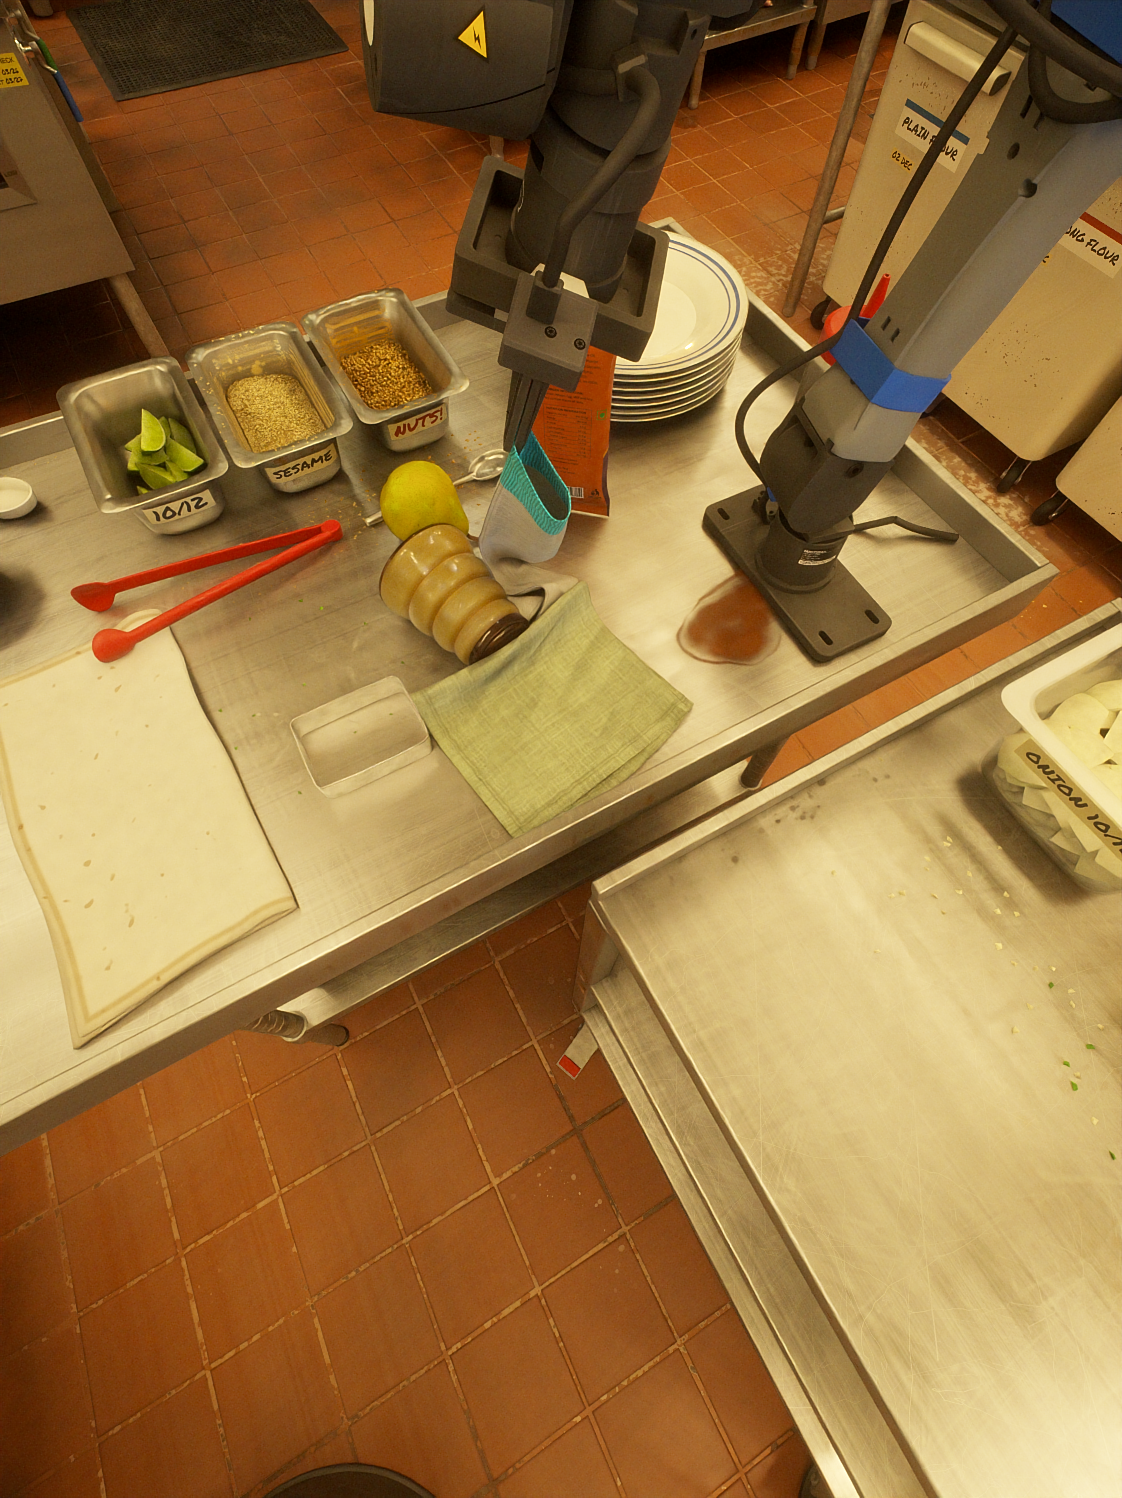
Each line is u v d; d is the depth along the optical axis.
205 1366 1.043
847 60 2.858
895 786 0.519
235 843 0.497
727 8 0.255
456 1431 1.009
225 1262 1.096
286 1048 1.229
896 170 1.672
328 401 0.625
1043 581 0.580
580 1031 1.137
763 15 2.580
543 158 0.306
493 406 0.718
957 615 0.563
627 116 0.272
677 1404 1.022
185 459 0.654
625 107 0.270
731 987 0.455
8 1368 1.044
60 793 0.518
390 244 2.311
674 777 0.512
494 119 0.264
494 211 0.354
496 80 0.250
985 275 0.378
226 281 2.219
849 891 0.484
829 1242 0.395
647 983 0.457
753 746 0.552
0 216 1.538
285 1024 0.953
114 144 2.566
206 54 2.859
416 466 0.582
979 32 1.407
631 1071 1.031
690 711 0.558
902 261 1.755
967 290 0.385
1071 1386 0.370
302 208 2.400
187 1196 1.133
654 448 0.691
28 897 0.492
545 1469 0.992
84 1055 0.447
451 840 0.510
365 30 0.260
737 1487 0.985
